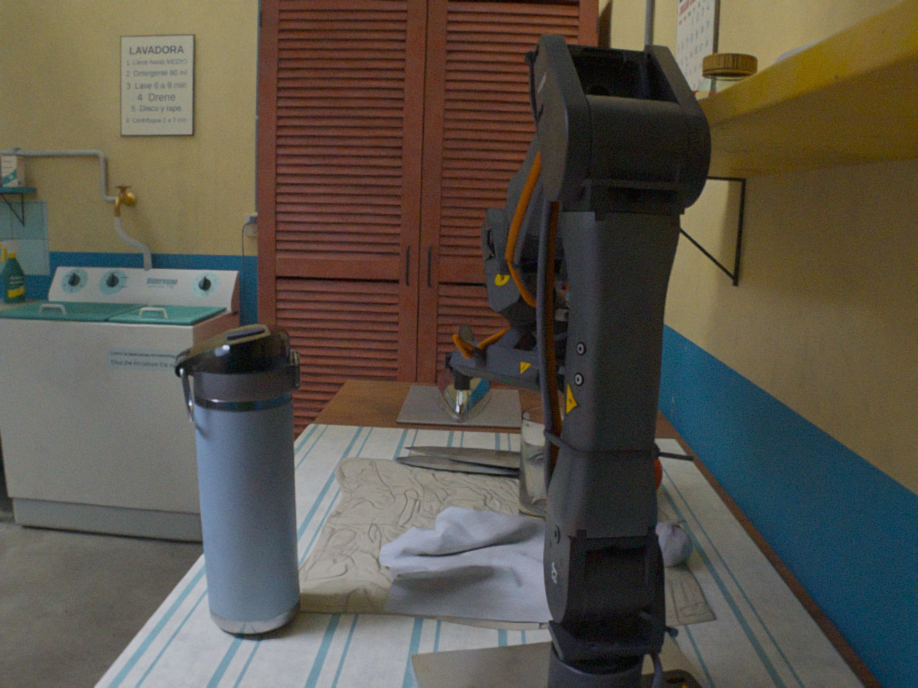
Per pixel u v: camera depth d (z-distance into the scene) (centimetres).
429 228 223.4
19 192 264.3
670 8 138.4
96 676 171.7
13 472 242.6
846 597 62.7
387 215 224.2
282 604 57.8
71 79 265.4
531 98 46.4
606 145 38.3
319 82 216.5
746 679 53.8
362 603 63.8
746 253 94.6
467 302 227.9
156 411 236.4
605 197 38.9
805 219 76.1
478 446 109.1
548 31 211.5
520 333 71.9
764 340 87.2
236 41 261.5
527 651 54.9
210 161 270.4
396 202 222.4
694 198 40.8
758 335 89.4
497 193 221.5
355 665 54.7
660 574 43.7
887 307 58.8
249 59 262.7
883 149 49.4
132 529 245.8
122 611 202.0
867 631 58.5
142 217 275.1
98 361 233.8
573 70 41.1
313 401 236.0
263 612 56.7
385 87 215.9
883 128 39.2
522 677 51.5
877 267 60.7
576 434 42.1
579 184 39.4
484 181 221.2
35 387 236.2
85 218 275.7
